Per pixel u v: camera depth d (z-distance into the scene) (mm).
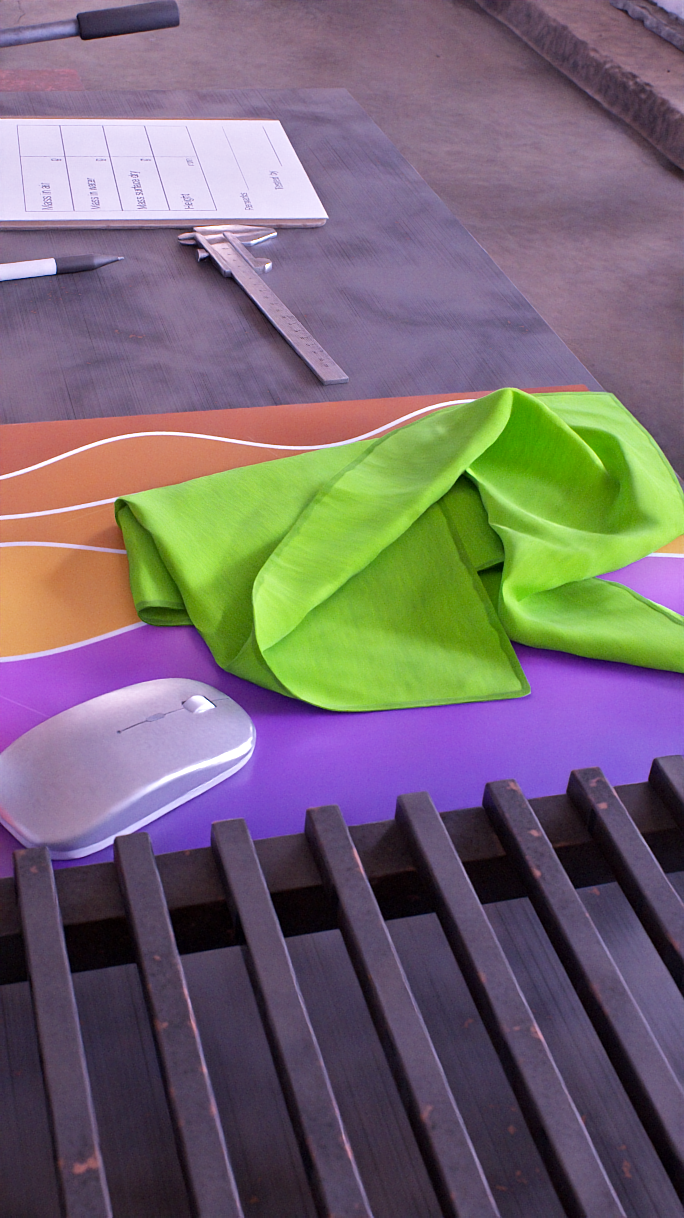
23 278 962
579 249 3148
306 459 774
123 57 3987
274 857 499
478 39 4393
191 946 492
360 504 742
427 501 743
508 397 795
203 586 680
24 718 616
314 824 497
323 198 1115
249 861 480
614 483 800
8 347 883
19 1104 470
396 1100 482
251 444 810
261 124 1228
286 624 665
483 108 3870
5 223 1024
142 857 478
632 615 692
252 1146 464
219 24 4312
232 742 593
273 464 766
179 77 3885
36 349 884
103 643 660
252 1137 467
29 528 729
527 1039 432
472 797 598
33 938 448
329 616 685
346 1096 481
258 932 457
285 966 447
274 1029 428
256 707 633
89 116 1223
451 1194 390
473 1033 506
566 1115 412
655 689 664
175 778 569
